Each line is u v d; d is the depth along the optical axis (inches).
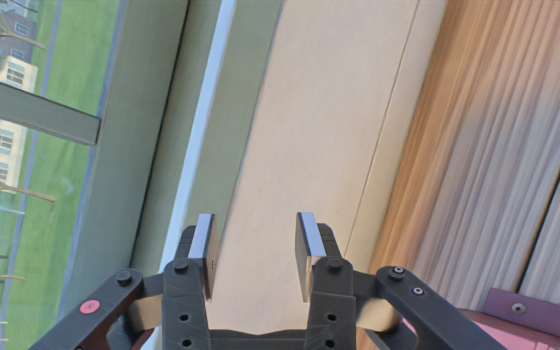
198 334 3.43
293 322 14.75
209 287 5.26
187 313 3.68
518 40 12.88
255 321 13.53
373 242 16.57
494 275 12.46
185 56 11.78
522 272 11.88
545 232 11.50
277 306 14.00
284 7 11.00
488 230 12.80
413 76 15.33
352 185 14.77
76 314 4.05
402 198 15.66
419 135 15.40
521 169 12.25
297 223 5.96
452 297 13.46
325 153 13.47
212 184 10.54
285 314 14.37
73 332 3.81
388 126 15.19
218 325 12.57
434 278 14.09
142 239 12.62
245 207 12.00
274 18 10.36
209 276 5.26
